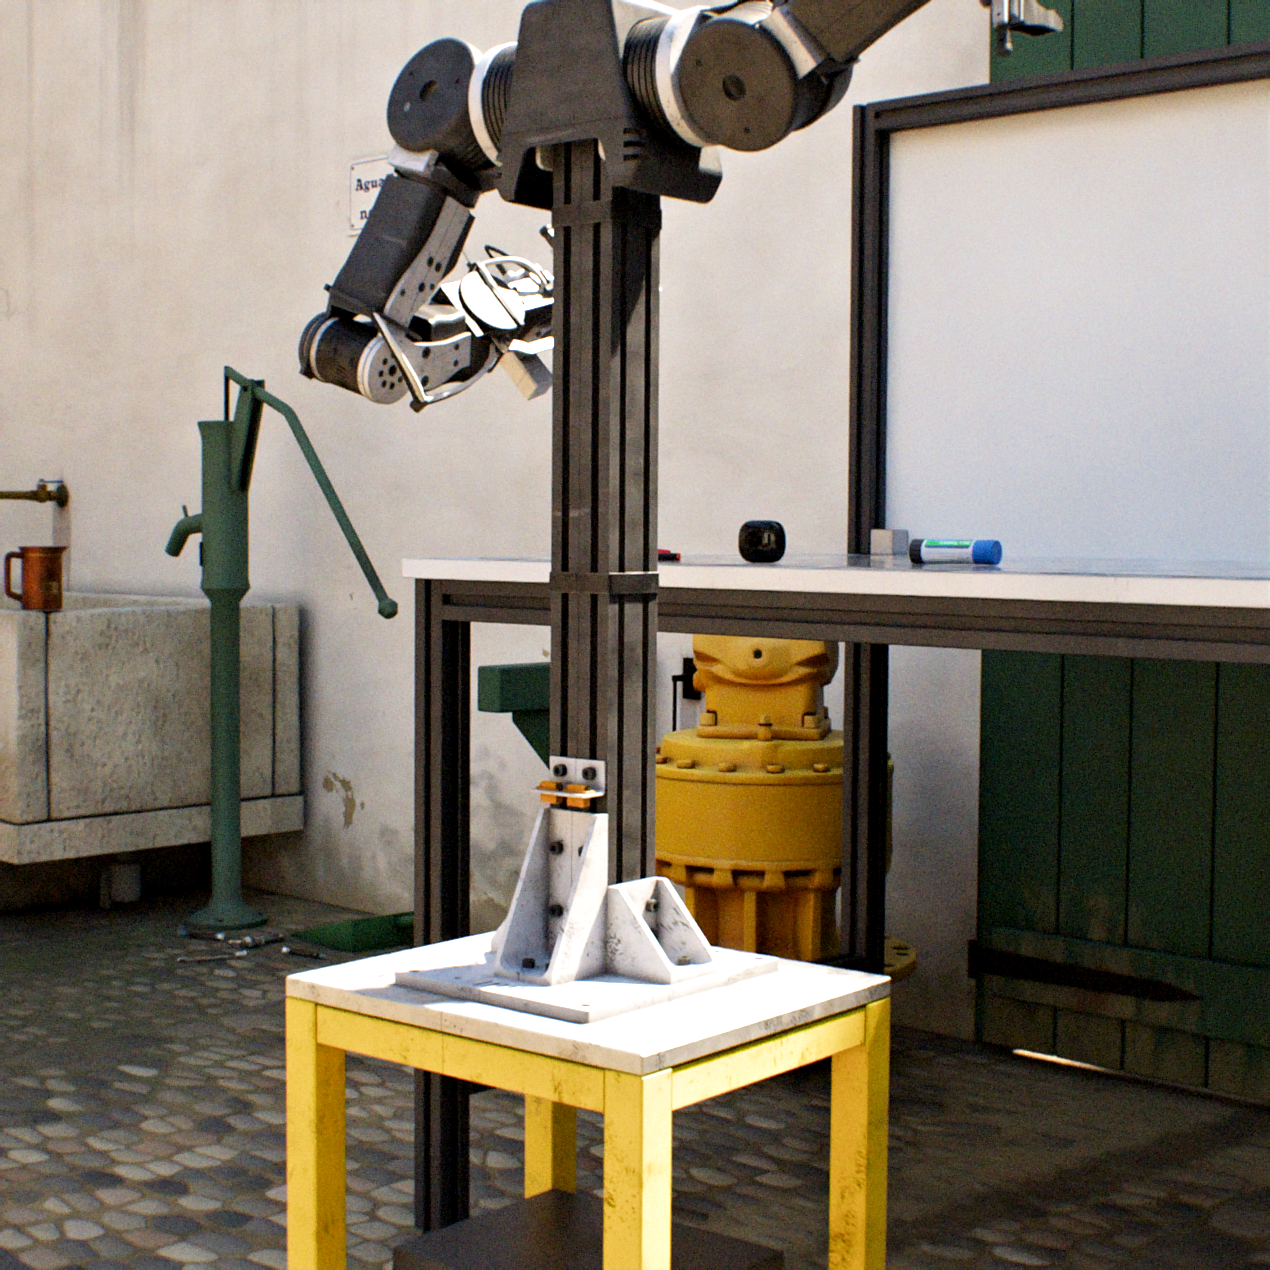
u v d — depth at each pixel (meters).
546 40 1.573
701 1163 2.684
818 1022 1.565
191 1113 2.888
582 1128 2.837
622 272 1.593
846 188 3.461
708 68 1.483
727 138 1.506
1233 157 2.558
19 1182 2.572
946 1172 2.651
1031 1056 3.240
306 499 4.519
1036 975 3.155
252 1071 3.116
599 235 1.590
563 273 1.604
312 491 4.503
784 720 3.106
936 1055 3.244
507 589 2.224
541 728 3.620
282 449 4.575
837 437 3.493
